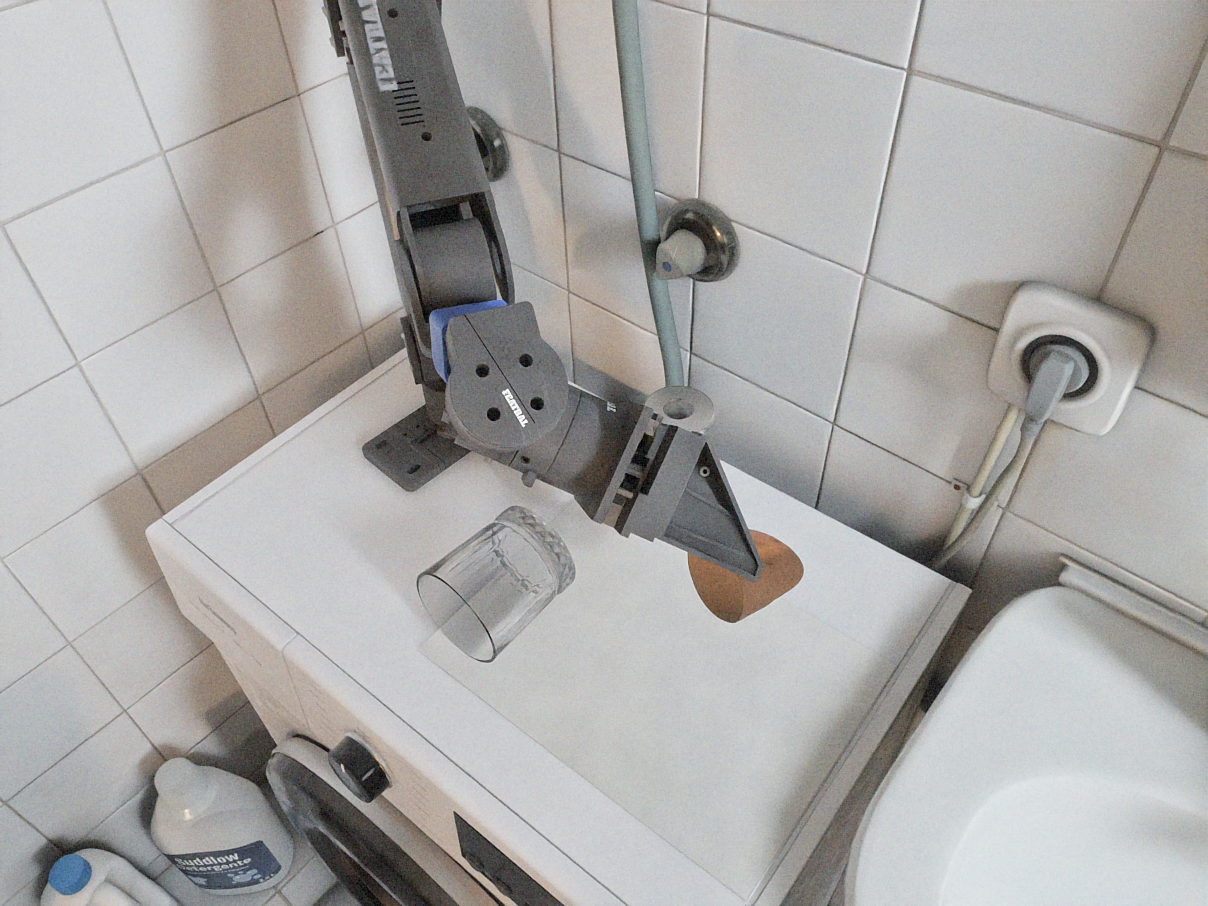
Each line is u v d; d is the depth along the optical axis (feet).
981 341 2.053
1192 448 1.860
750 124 2.138
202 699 3.911
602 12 2.239
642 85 2.147
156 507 3.268
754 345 2.551
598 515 1.695
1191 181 1.582
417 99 1.832
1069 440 2.048
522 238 2.988
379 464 2.698
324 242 3.318
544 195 2.788
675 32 2.130
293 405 3.559
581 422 1.753
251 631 2.387
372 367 3.810
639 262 2.675
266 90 2.866
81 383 2.829
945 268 2.011
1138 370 1.803
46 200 2.504
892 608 2.335
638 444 1.697
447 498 2.639
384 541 2.532
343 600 2.394
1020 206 1.816
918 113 1.848
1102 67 1.574
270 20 2.770
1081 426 1.954
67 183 2.526
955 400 2.196
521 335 1.507
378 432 2.840
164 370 3.041
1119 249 1.738
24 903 3.631
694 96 2.200
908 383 2.263
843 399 2.442
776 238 2.287
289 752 2.820
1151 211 1.655
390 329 3.783
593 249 2.782
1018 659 2.072
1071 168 1.707
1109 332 1.793
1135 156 1.620
